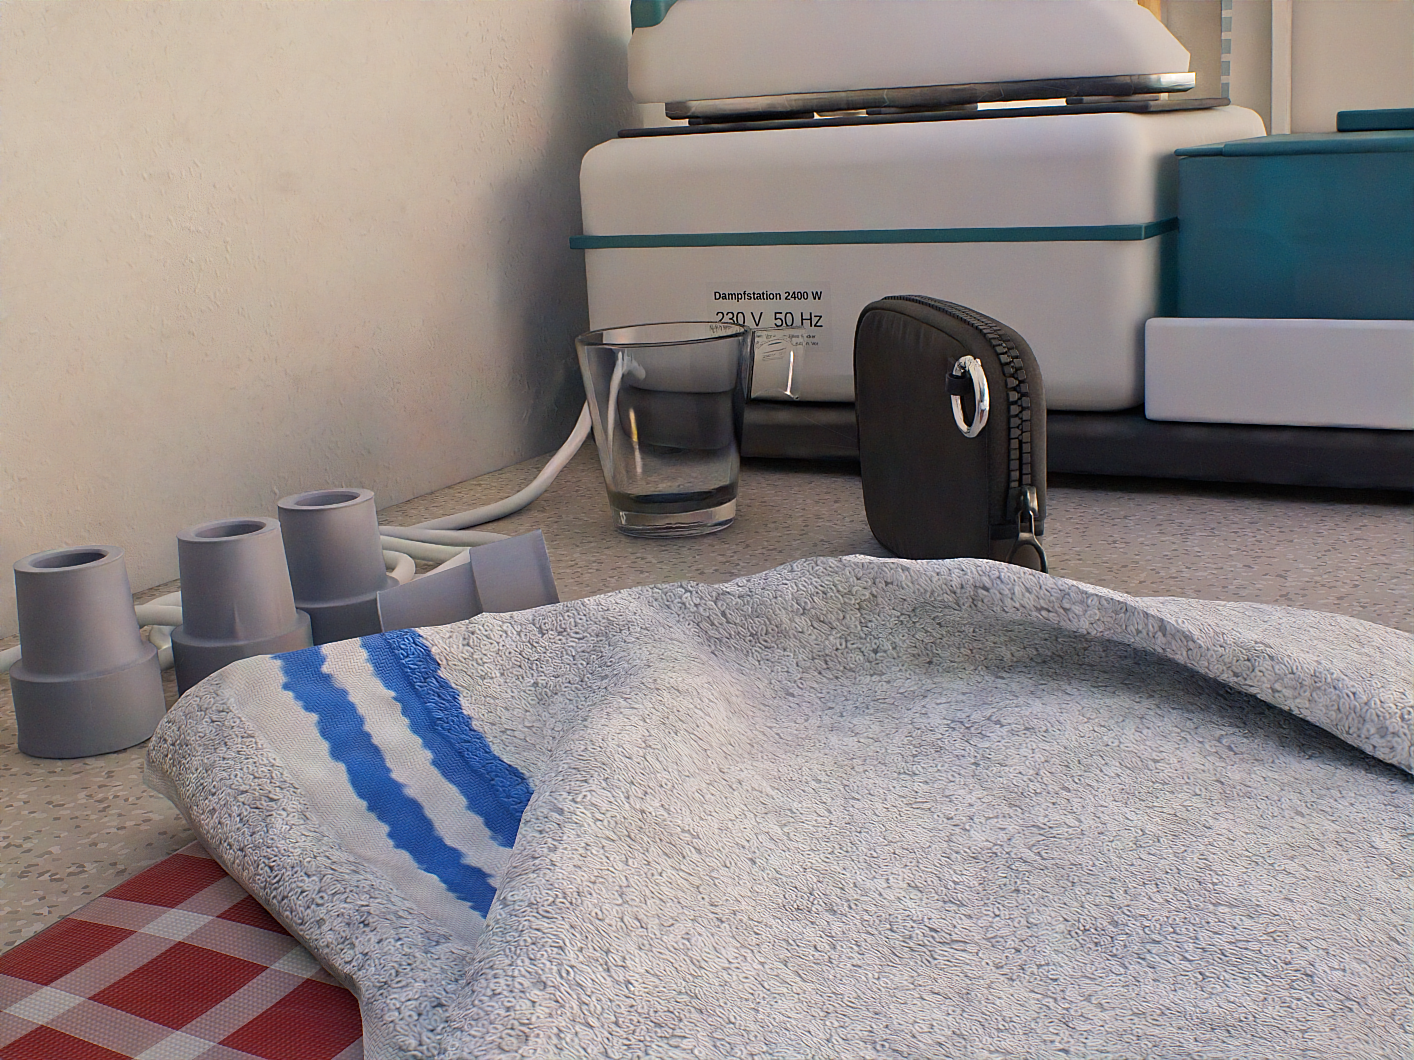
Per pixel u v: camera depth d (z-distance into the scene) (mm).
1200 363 643
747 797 321
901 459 572
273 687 358
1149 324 650
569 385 856
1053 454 681
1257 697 382
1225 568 558
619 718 321
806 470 753
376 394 729
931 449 541
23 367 569
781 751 350
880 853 314
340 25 693
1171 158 673
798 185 709
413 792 341
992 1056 252
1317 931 291
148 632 557
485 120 782
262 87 657
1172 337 646
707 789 314
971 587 375
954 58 739
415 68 736
